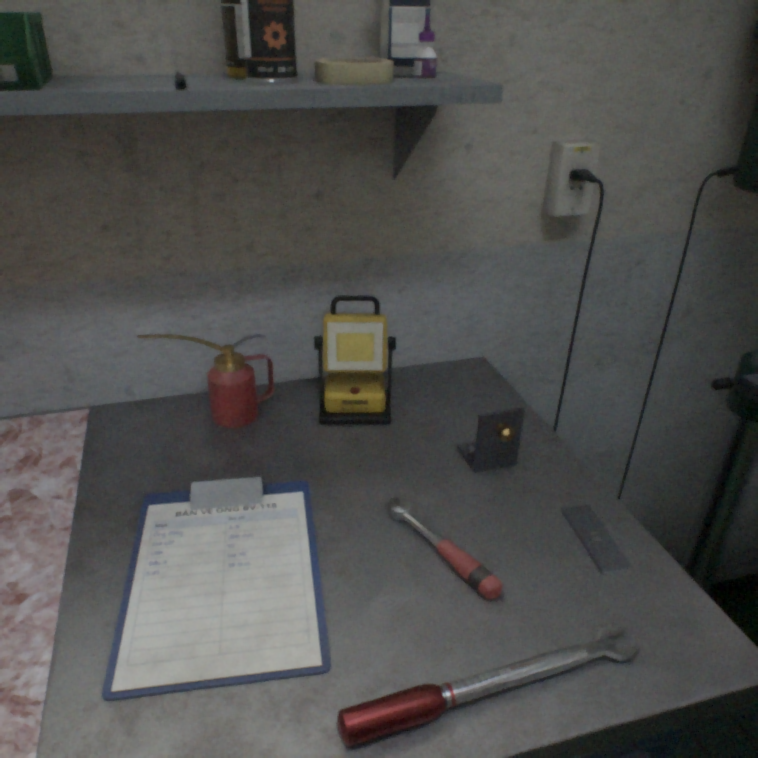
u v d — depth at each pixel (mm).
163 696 659
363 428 1080
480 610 757
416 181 1100
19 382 1081
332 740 621
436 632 730
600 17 1052
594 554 829
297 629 725
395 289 1187
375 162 1066
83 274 1026
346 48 972
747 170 1154
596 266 1282
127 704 651
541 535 866
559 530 875
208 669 680
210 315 1115
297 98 799
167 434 1058
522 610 758
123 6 873
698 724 1513
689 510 1742
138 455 1008
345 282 1153
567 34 1051
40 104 729
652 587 791
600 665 696
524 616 751
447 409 1134
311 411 1123
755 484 1766
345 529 872
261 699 657
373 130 1040
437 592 780
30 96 723
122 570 804
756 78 1180
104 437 1049
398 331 1231
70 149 937
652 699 662
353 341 1049
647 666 696
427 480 964
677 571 814
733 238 1341
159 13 888
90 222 992
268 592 770
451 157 1096
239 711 646
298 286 1133
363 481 960
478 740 623
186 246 1048
